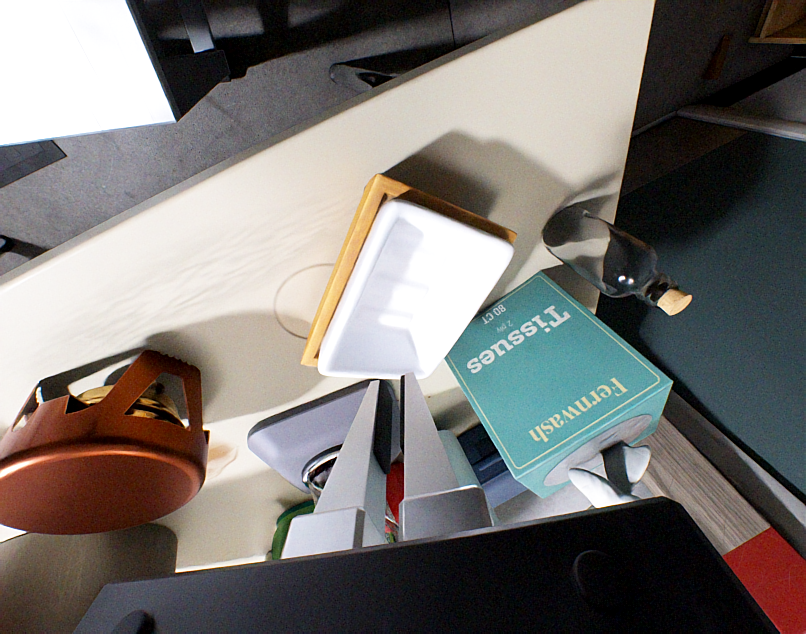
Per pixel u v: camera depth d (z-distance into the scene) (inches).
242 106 28.15
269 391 9.98
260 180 6.18
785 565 14.11
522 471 7.73
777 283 24.57
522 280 10.78
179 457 6.60
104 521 7.00
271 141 6.23
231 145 29.71
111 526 7.21
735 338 22.96
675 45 38.30
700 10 36.52
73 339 6.83
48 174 26.32
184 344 7.88
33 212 27.53
